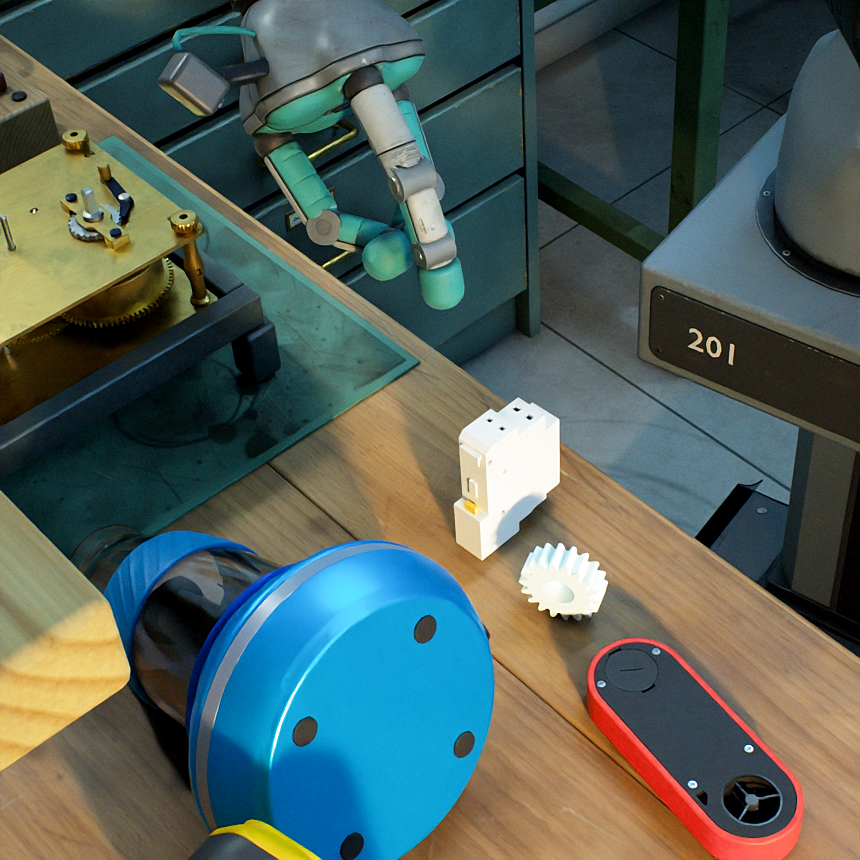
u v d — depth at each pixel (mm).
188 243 862
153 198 879
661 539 830
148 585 723
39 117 1074
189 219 852
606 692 743
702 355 1027
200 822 733
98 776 753
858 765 732
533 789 734
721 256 1013
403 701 664
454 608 670
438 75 1876
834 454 1444
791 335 972
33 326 814
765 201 1045
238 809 633
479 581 819
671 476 2082
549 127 2617
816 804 720
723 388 1036
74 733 771
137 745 764
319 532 848
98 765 757
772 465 2084
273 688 622
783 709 755
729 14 2812
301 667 624
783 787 703
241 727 624
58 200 883
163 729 769
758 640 783
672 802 715
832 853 703
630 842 713
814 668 770
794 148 985
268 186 1786
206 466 883
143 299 875
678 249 1020
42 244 857
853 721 748
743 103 2629
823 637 782
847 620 1567
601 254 2392
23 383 857
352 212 1898
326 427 900
